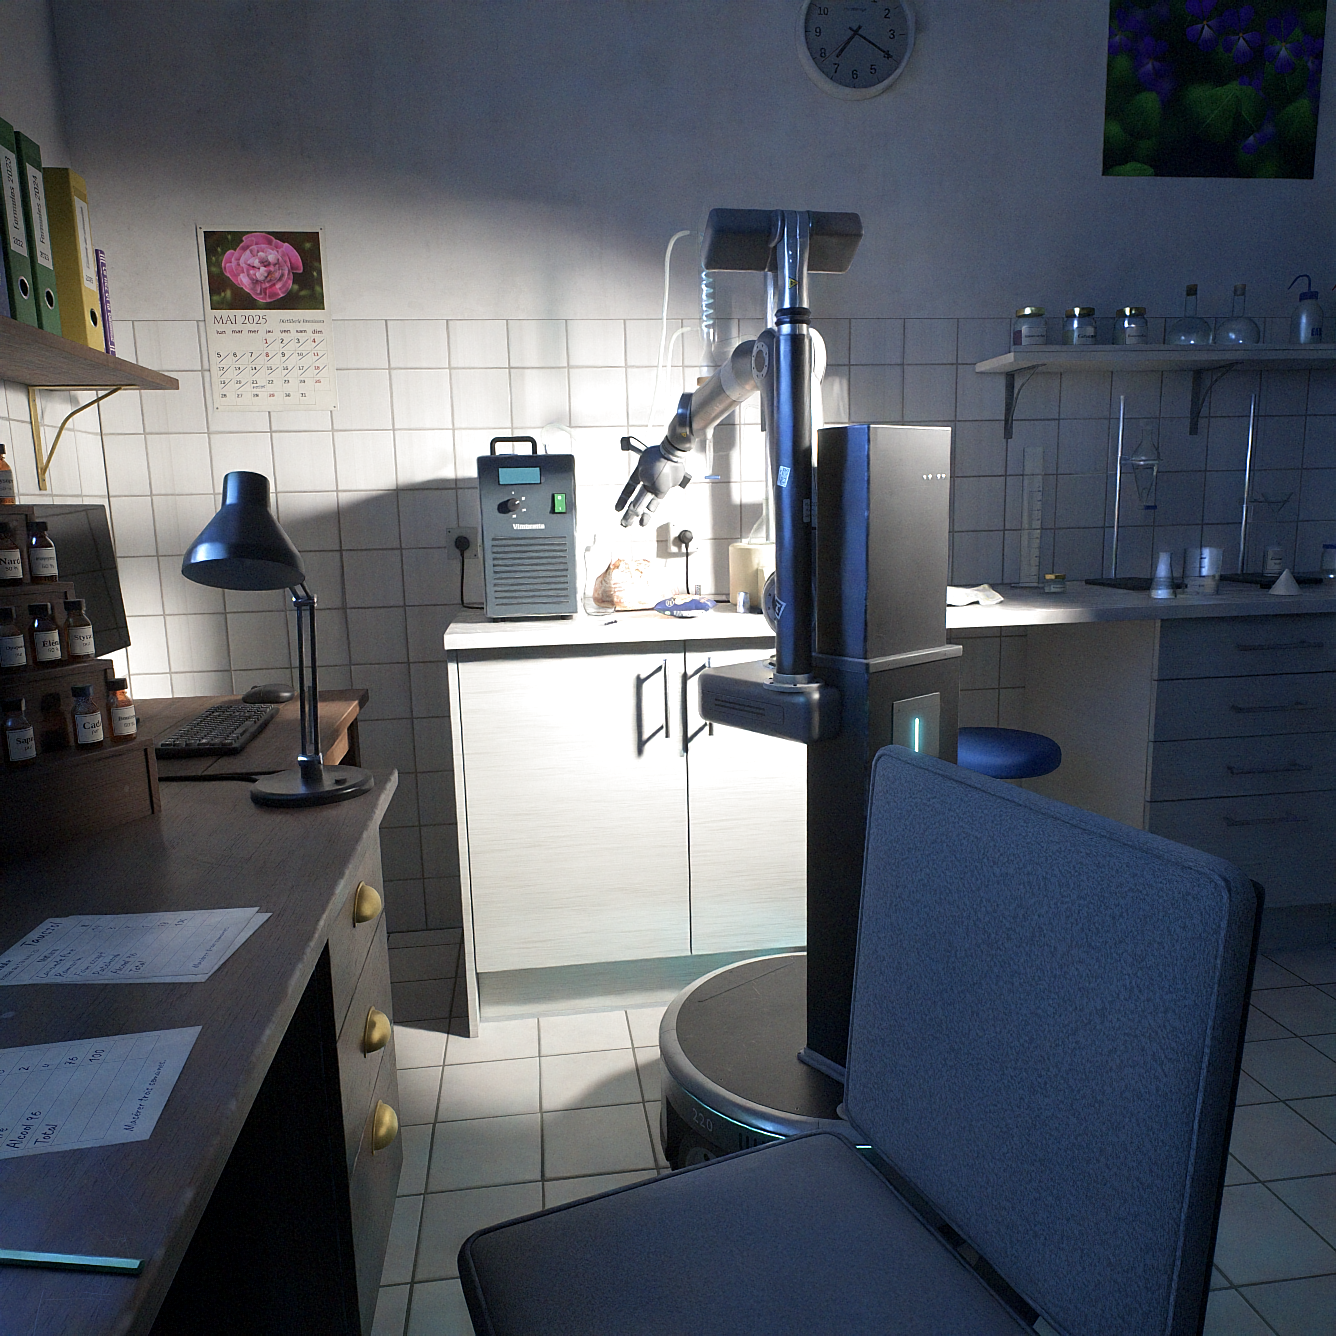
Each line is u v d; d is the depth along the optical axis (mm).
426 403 2552
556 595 2182
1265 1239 1558
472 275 2516
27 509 1376
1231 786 2348
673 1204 1000
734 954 2325
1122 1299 756
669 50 2491
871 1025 1050
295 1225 1221
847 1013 1532
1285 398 2849
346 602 2607
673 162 2534
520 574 2167
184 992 857
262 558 1137
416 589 2623
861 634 1438
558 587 2182
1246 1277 1484
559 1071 2069
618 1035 2203
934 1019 954
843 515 1438
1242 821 2319
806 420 1390
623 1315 870
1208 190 2723
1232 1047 696
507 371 2565
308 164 2427
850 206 2608
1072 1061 800
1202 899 696
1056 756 2342
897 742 1476
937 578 1520
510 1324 861
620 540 2671
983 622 2160
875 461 1401
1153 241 2726
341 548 2583
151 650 2563
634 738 2143
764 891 2239
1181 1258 716
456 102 2447
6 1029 802
